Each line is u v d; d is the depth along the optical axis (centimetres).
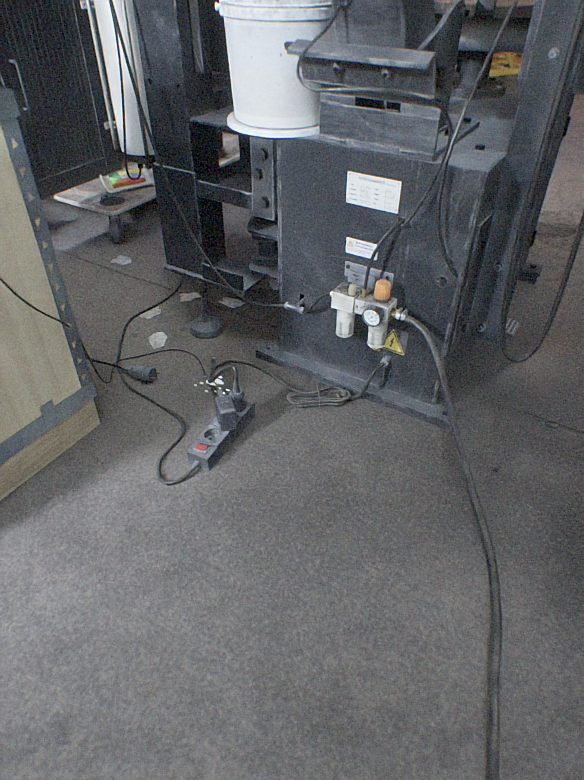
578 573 101.3
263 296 177.1
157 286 182.3
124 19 118.1
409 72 88.9
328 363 143.6
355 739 80.4
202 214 139.6
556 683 86.5
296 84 108.8
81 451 124.5
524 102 99.4
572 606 96.4
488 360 151.6
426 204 106.8
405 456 123.7
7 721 82.0
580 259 198.6
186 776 76.8
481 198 101.0
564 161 283.3
